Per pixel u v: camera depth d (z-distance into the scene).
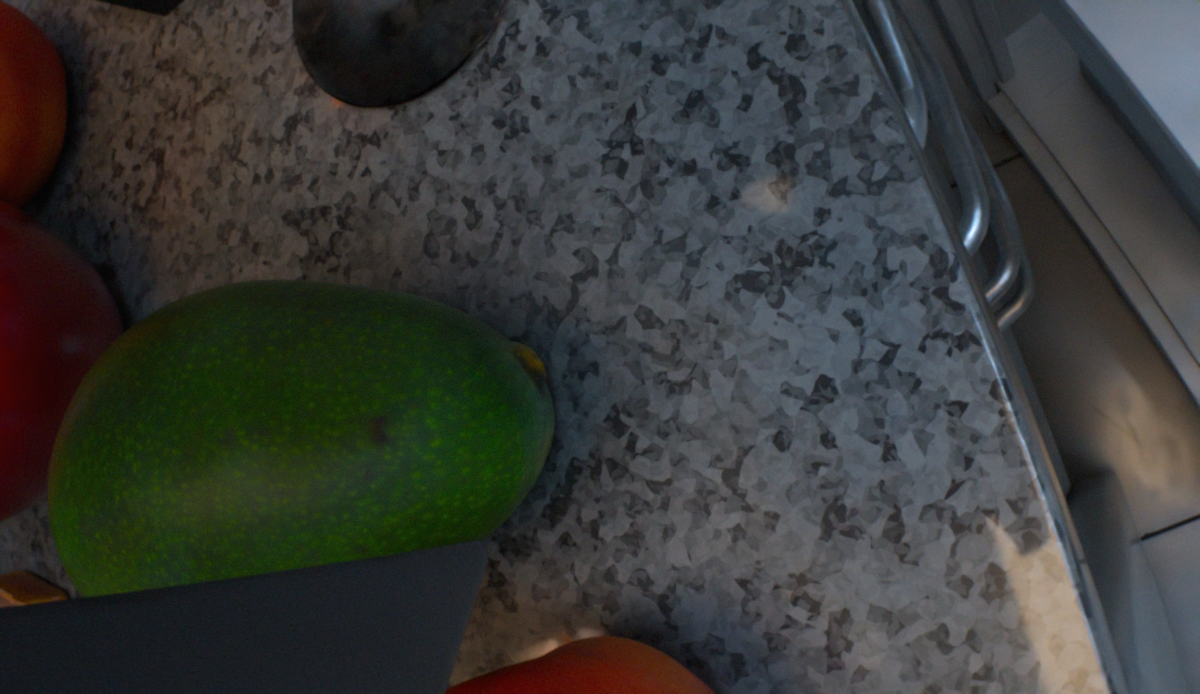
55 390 0.216
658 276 0.186
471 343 0.162
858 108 0.170
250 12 0.241
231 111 0.242
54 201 0.278
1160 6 0.289
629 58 0.191
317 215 0.225
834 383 0.170
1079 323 0.962
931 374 0.162
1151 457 0.921
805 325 0.172
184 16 0.254
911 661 0.160
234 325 0.160
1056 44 0.844
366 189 0.219
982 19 0.719
